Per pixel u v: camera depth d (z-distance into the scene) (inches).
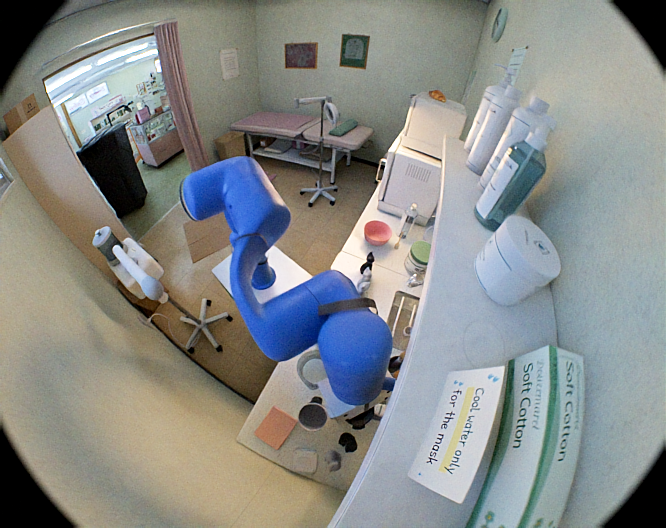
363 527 3.09
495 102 10.76
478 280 8.73
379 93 81.20
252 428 19.42
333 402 10.26
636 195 3.18
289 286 35.27
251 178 11.31
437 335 7.24
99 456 3.33
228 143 83.94
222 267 36.29
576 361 4.19
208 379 39.93
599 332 4.50
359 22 55.84
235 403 34.78
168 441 9.83
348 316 8.19
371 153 108.73
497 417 5.21
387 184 37.96
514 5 12.20
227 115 88.82
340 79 81.70
